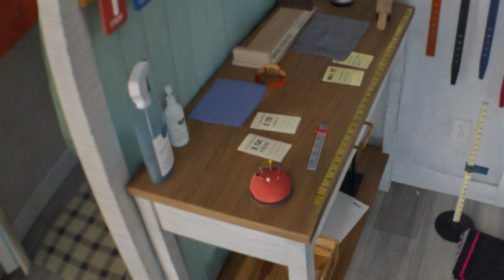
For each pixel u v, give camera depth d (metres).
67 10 0.737
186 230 1.164
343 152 1.185
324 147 1.195
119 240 1.176
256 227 1.040
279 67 1.411
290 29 1.532
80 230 2.022
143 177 1.095
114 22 0.840
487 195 2.262
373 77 1.398
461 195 2.050
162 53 1.111
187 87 1.269
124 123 1.034
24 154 1.889
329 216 1.896
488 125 2.023
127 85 1.010
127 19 0.940
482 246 2.095
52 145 2.092
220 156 1.155
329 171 1.141
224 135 1.205
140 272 1.261
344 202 1.936
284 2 1.615
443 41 1.819
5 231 1.498
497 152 2.103
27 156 1.915
